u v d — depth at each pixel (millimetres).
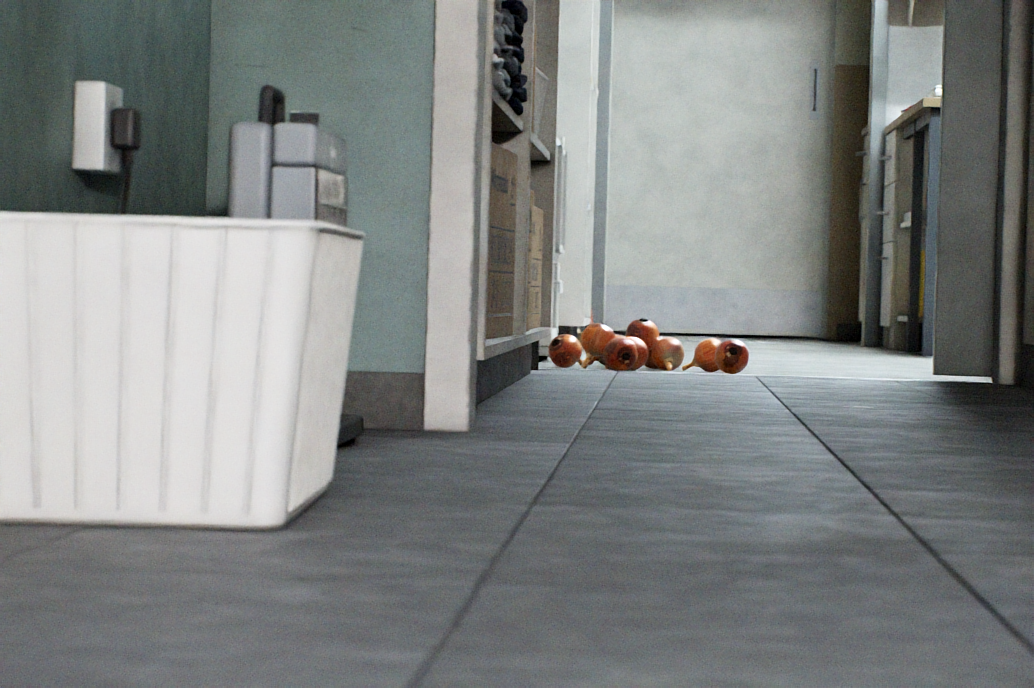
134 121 2567
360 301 3277
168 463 1898
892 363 7359
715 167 10953
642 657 1306
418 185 3270
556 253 6574
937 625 1464
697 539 1935
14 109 2317
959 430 3666
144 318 1886
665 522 2070
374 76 3270
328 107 3274
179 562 1676
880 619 1484
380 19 3268
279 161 2737
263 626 1379
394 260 3273
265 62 3277
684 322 10972
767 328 10954
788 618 1476
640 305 10981
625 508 2191
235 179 2740
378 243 3274
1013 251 5748
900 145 9269
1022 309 5749
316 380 2013
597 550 1831
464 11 3252
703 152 10954
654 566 1734
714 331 10967
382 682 1198
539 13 5535
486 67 3562
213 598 1494
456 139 3256
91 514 1903
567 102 7892
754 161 10944
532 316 5236
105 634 1330
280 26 3275
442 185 3258
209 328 1886
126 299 1883
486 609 1477
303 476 1987
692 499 2305
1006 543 1972
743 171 10947
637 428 3475
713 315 10965
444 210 3259
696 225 10962
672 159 10962
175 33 3049
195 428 1895
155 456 1897
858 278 10867
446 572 1661
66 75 2511
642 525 2038
